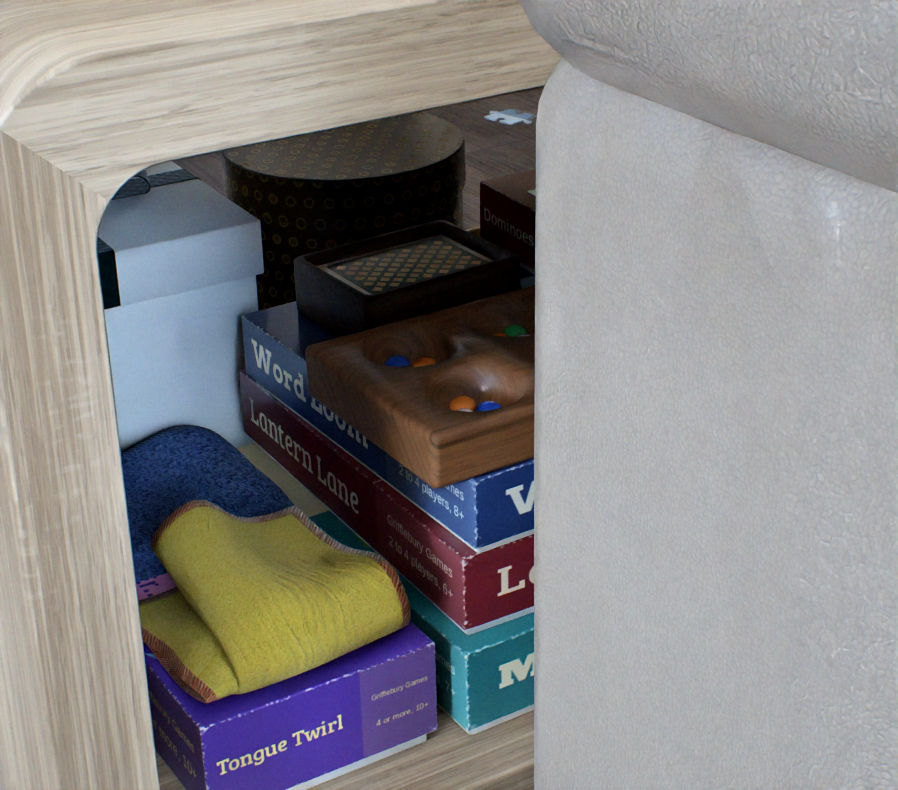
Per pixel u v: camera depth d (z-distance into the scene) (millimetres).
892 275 364
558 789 540
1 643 757
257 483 983
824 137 363
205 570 850
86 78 631
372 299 969
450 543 881
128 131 647
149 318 1064
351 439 952
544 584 517
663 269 431
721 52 372
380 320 977
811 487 402
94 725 734
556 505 500
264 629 823
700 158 412
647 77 410
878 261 367
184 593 856
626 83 430
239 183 1161
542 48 734
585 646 505
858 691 404
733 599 437
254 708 830
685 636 460
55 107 628
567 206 460
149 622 883
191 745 834
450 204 1185
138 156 652
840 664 407
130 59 637
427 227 1071
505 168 1912
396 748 894
